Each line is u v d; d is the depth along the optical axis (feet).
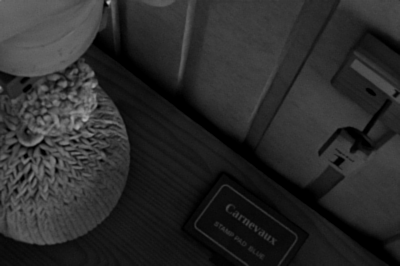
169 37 2.683
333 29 1.899
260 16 2.099
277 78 2.438
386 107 1.790
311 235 3.027
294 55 2.225
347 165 1.989
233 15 2.205
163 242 2.967
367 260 3.018
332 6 1.869
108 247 2.942
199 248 2.973
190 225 2.943
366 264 3.013
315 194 3.148
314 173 2.857
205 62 2.653
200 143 3.089
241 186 3.003
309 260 2.998
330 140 1.944
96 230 2.956
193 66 2.848
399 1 1.619
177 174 3.046
